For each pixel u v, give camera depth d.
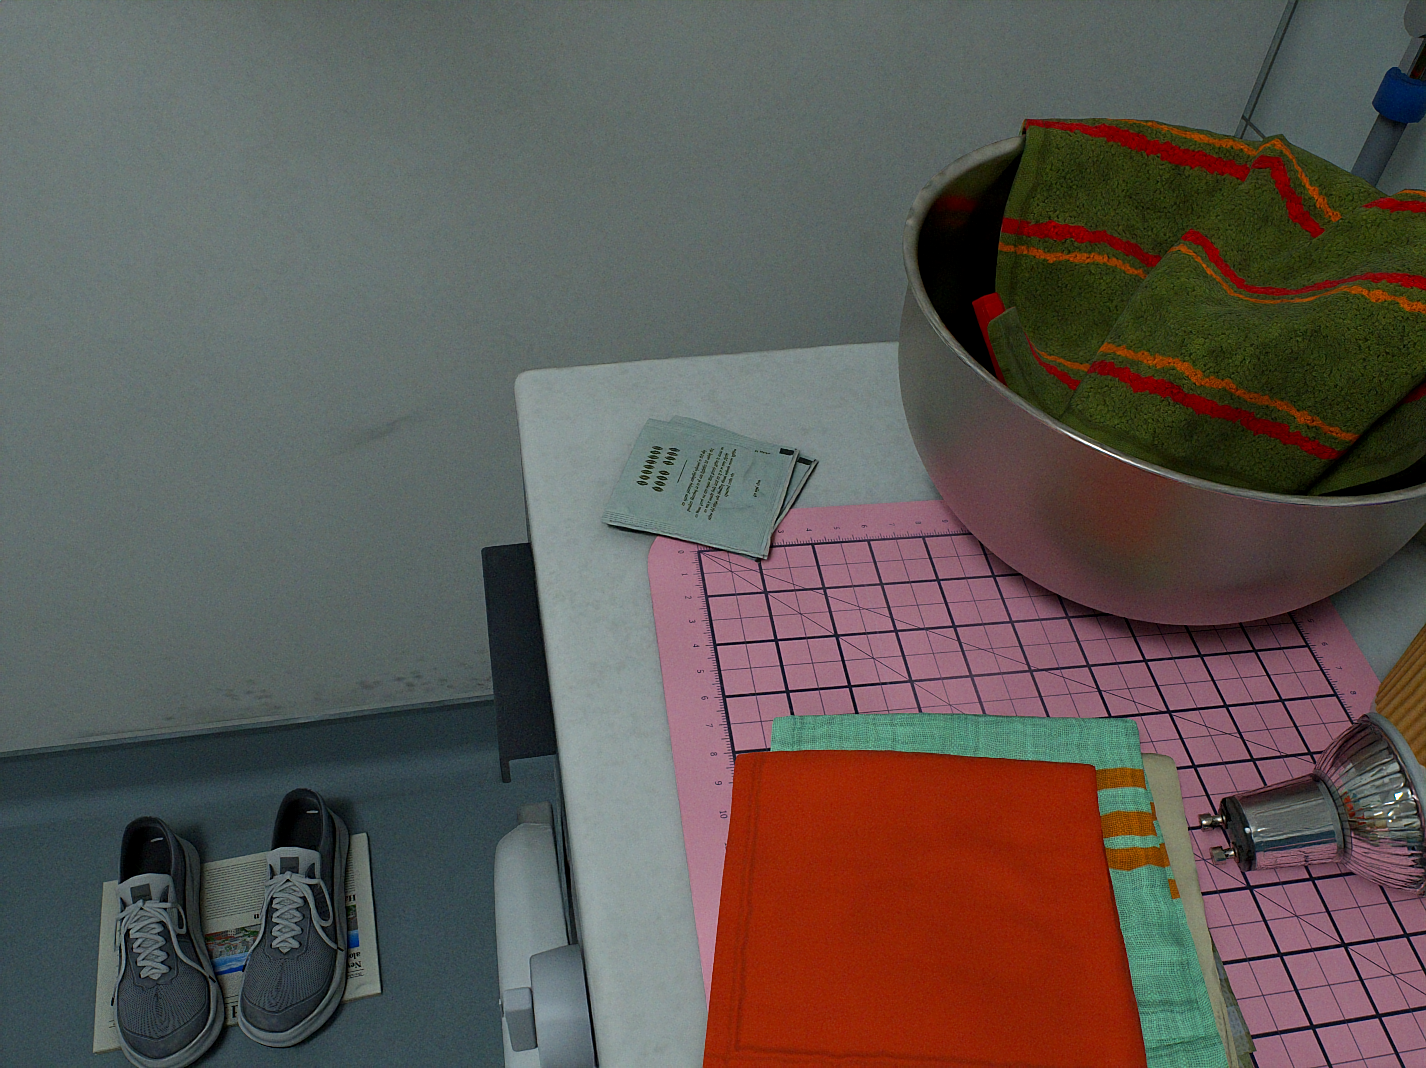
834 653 0.471
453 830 1.328
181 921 1.175
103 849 1.284
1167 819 0.411
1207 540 0.388
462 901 1.270
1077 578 0.429
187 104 0.763
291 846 1.258
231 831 1.310
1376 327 0.442
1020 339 0.511
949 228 0.512
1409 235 0.462
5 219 0.795
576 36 0.782
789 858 0.399
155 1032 1.094
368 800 1.347
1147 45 0.867
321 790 1.353
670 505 0.514
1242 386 0.462
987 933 0.375
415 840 1.317
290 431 0.986
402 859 1.300
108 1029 1.144
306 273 0.877
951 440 0.435
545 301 0.939
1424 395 0.456
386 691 1.282
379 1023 1.175
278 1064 1.141
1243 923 0.399
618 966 0.381
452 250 0.887
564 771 0.435
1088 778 0.409
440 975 1.213
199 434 0.969
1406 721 0.437
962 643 0.478
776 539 0.512
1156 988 0.366
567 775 0.432
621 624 0.478
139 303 0.867
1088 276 0.517
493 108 0.808
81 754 1.258
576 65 0.797
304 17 0.737
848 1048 0.354
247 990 1.138
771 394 0.581
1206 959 0.373
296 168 0.812
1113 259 0.517
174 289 0.864
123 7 0.709
